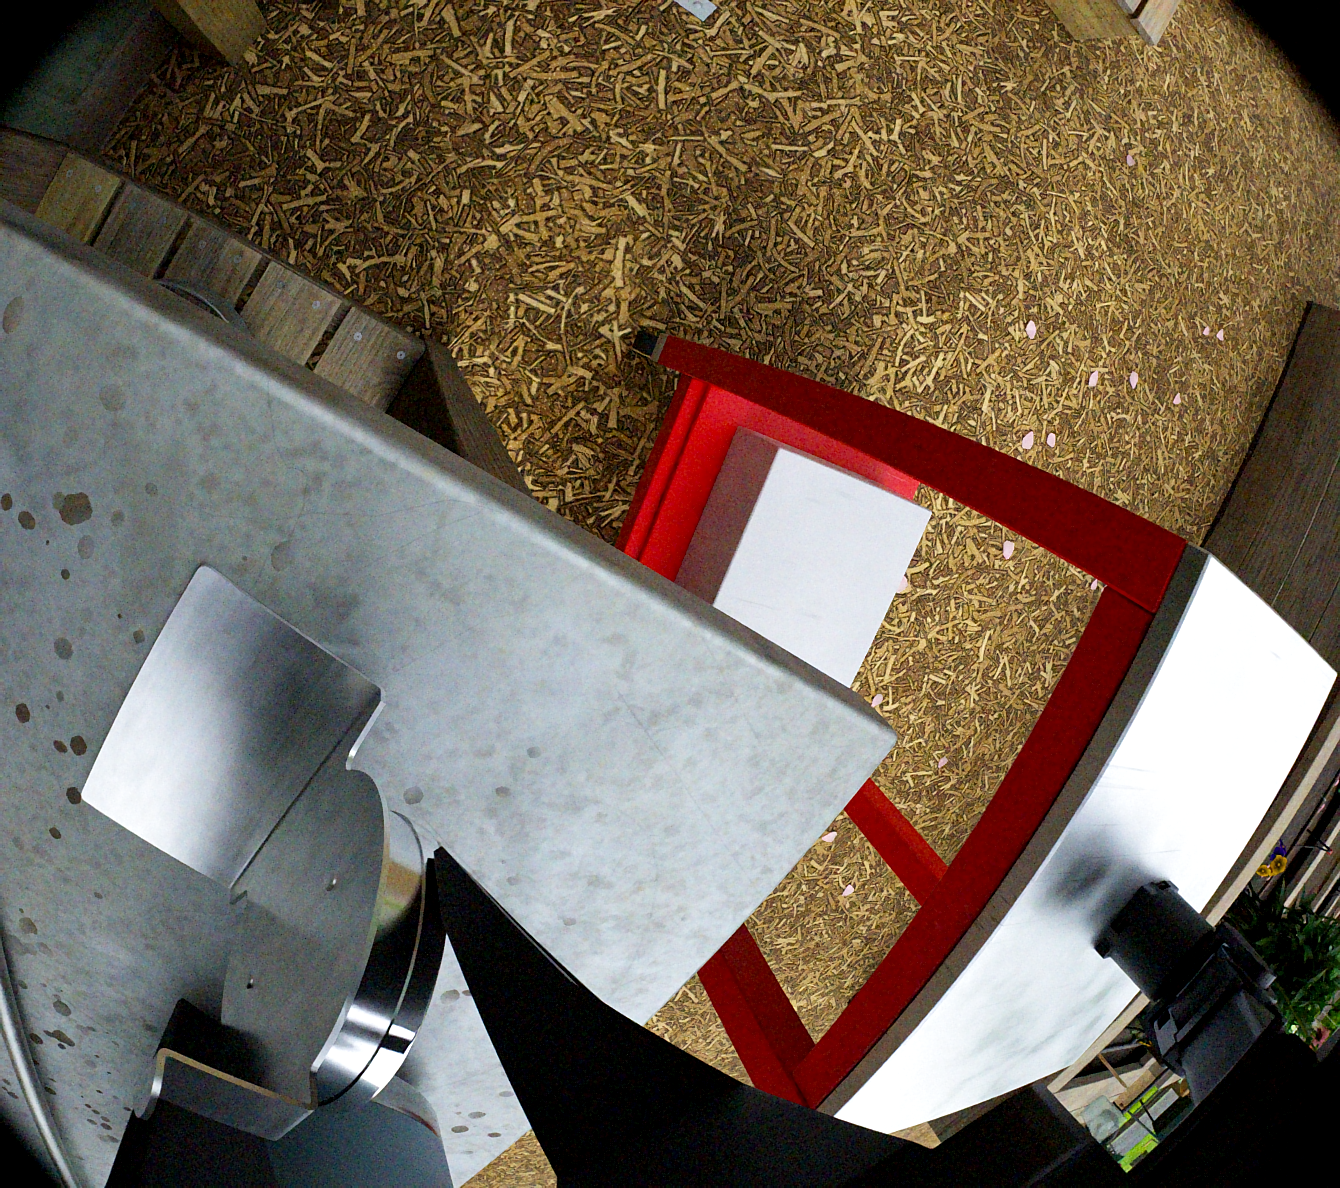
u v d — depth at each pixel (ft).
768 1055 1.448
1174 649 0.917
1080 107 3.217
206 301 1.792
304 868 0.328
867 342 3.478
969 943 1.102
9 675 0.302
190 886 0.394
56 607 0.302
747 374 2.228
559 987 0.212
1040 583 4.554
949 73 2.955
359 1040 0.246
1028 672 4.872
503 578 0.383
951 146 3.144
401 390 2.311
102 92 1.640
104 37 1.399
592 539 0.434
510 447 3.168
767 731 0.481
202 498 0.314
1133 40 3.075
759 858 0.531
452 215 2.673
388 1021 0.254
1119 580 1.015
